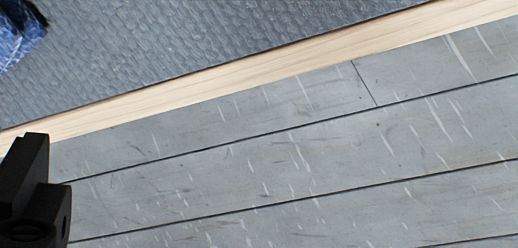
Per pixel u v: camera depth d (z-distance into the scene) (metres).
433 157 1.609
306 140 1.694
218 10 0.397
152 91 0.441
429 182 1.643
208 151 1.802
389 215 1.722
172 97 0.438
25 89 0.470
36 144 0.238
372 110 1.601
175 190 1.899
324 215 1.783
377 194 1.703
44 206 0.227
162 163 1.869
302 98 1.642
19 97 0.475
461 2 0.355
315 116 1.654
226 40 0.405
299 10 0.382
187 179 1.868
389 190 1.687
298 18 0.385
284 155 1.735
